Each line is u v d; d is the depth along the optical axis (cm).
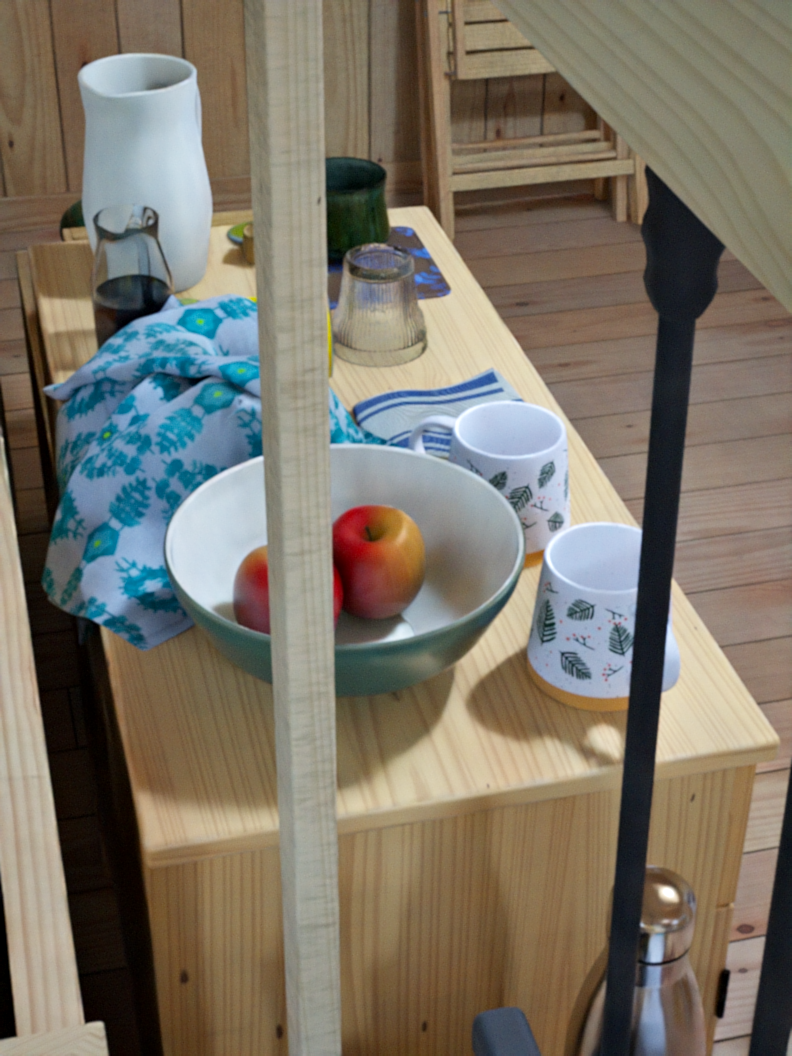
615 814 119.7
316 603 78.6
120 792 146.3
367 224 174.5
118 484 135.6
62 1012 95.7
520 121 396.3
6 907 102.1
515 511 122.9
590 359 333.4
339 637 125.4
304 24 64.3
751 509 290.8
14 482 281.8
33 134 370.5
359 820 112.0
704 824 122.4
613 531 122.2
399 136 391.0
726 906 129.3
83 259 178.4
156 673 123.2
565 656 118.6
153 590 131.2
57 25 359.6
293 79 65.3
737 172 26.9
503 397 151.6
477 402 151.3
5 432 276.4
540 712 119.9
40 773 111.6
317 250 69.3
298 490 75.1
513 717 119.4
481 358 161.4
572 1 32.9
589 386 324.8
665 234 42.7
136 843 129.8
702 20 27.4
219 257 178.9
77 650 206.2
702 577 274.8
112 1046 199.0
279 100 65.6
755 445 307.7
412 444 137.7
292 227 68.5
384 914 119.4
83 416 147.5
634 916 56.0
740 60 26.3
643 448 306.7
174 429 133.6
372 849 115.8
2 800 109.5
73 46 362.6
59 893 103.0
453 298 171.5
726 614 266.9
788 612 267.3
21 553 279.5
